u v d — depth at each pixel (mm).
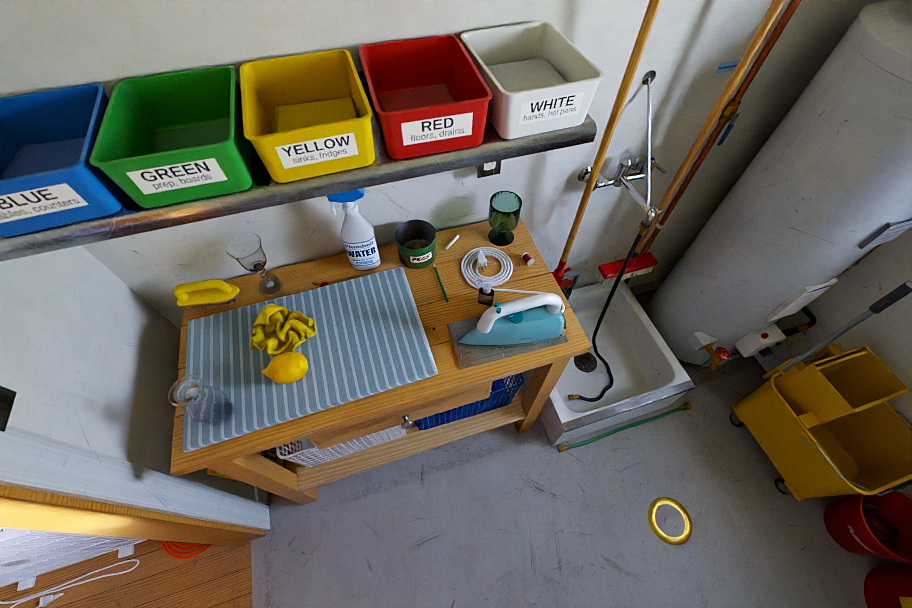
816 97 1058
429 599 1449
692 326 1712
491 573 1493
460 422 1558
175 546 1527
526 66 849
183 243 1055
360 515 1597
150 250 1041
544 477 1681
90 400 875
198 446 886
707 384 1917
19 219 618
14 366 723
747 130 1392
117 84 710
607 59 1003
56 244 664
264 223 1084
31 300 793
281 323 1014
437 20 813
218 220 1032
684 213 1706
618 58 1010
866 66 928
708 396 1883
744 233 1339
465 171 1153
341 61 801
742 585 1477
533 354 1049
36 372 763
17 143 731
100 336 955
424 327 1092
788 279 1329
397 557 1519
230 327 1051
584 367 1912
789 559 1523
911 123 902
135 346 1074
